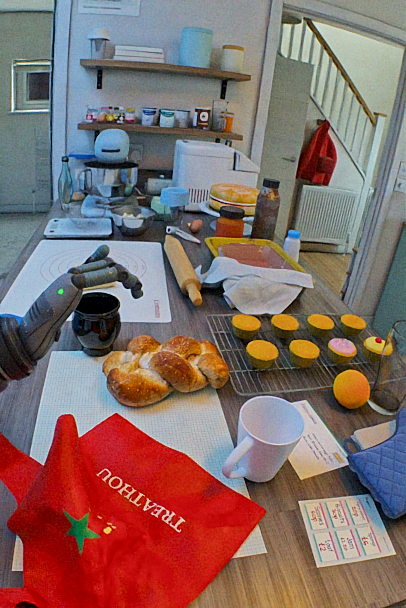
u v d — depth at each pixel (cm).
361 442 55.6
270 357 68.1
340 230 403.9
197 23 160.3
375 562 39.3
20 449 49.1
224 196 133.7
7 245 344.9
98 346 67.3
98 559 33.0
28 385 60.6
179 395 63.6
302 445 56.2
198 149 147.8
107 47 159.2
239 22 162.8
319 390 68.4
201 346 68.2
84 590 31.5
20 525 36.4
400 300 245.3
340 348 72.3
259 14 161.8
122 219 121.9
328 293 106.3
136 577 34.7
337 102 440.3
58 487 36.2
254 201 135.1
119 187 136.9
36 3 297.3
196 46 150.2
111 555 34.9
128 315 83.8
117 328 68.0
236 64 161.6
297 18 222.2
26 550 36.4
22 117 385.2
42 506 35.4
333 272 372.1
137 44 161.1
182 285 92.8
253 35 167.3
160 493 45.9
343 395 62.0
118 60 147.9
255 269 97.2
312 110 340.3
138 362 62.5
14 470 45.4
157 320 83.3
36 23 334.3
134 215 135.0
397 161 214.9
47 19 334.7
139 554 38.1
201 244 128.8
